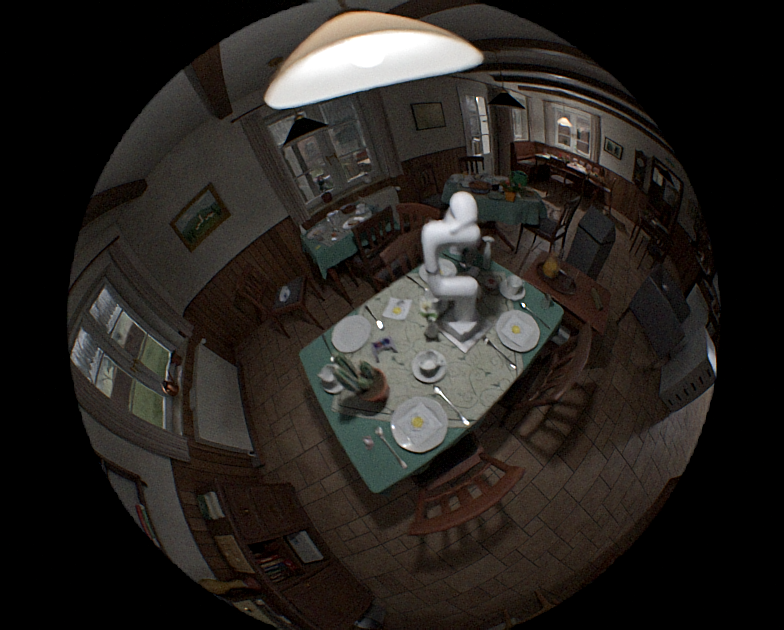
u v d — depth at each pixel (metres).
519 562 0.454
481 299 0.925
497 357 0.768
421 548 0.773
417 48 0.136
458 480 1.051
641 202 1.360
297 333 2.155
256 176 1.369
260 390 1.826
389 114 1.600
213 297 1.774
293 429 1.514
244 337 2.350
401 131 1.840
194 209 1.102
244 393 1.796
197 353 1.381
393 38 0.107
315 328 2.127
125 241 0.536
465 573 0.535
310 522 0.929
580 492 0.637
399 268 1.628
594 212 1.098
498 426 1.196
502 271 1.018
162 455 0.445
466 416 0.672
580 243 1.382
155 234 0.876
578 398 1.077
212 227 1.355
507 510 0.807
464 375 0.765
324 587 0.363
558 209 2.489
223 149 0.942
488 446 1.136
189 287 1.490
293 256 2.199
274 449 1.420
